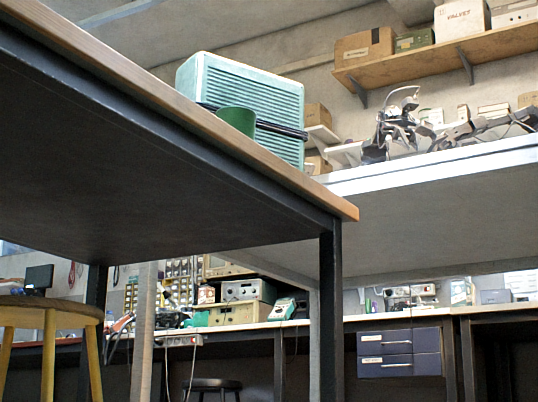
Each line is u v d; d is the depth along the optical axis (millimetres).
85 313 1525
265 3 4566
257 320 3837
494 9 3837
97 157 1270
